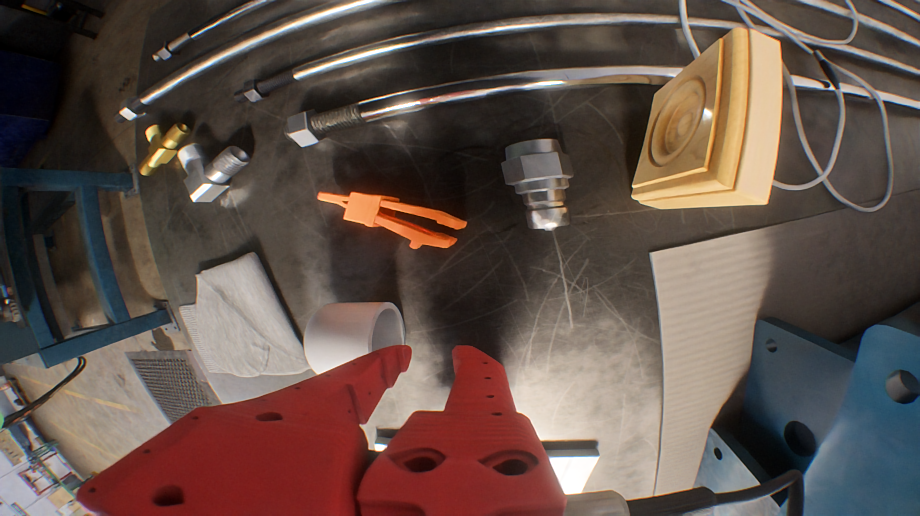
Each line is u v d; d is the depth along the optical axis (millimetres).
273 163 187
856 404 56
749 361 178
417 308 195
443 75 167
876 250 148
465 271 188
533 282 186
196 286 212
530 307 189
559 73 143
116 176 1066
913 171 128
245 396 229
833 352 101
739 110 79
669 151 130
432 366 202
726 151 83
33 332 565
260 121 182
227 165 170
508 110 168
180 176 196
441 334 197
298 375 216
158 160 181
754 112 76
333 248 193
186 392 1418
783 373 140
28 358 610
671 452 198
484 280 188
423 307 195
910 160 126
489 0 152
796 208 158
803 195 155
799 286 164
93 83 1113
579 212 176
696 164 95
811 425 107
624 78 141
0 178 388
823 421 98
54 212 937
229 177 182
